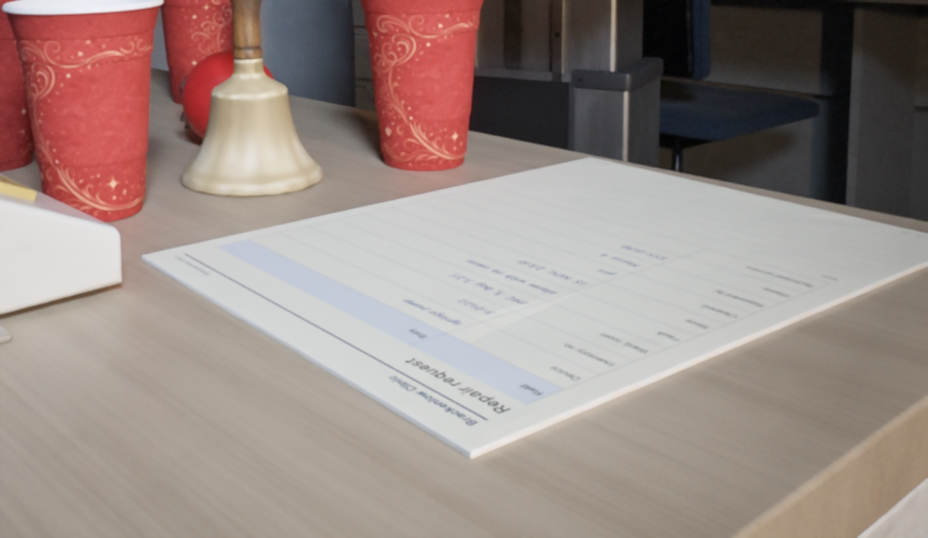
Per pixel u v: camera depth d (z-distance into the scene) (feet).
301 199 1.797
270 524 0.833
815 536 0.887
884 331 1.187
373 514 0.844
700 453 0.928
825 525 0.898
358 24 10.172
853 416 0.990
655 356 1.115
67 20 1.587
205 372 1.116
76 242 1.316
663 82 8.518
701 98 7.765
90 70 1.617
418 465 0.918
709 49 6.956
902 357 1.117
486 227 1.589
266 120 1.867
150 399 1.056
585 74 2.975
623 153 2.947
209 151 1.886
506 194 1.774
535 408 1.004
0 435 0.988
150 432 0.987
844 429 0.966
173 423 1.004
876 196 7.820
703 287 1.317
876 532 0.969
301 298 1.308
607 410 1.012
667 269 1.386
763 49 9.059
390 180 1.914
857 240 1.490
